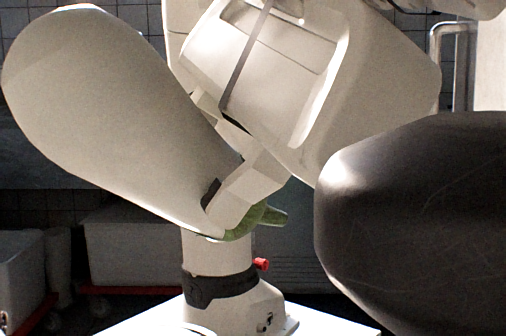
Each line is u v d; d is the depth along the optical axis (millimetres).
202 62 368
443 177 66
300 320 1111
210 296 956
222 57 349
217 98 332
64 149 283
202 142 312
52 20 279
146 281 2701
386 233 66
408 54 250
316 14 276
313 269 2575
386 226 66
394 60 245
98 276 2710
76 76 268
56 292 2641
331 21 265
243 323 968
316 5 273
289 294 2962
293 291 2603
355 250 70
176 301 1200
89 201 3329
